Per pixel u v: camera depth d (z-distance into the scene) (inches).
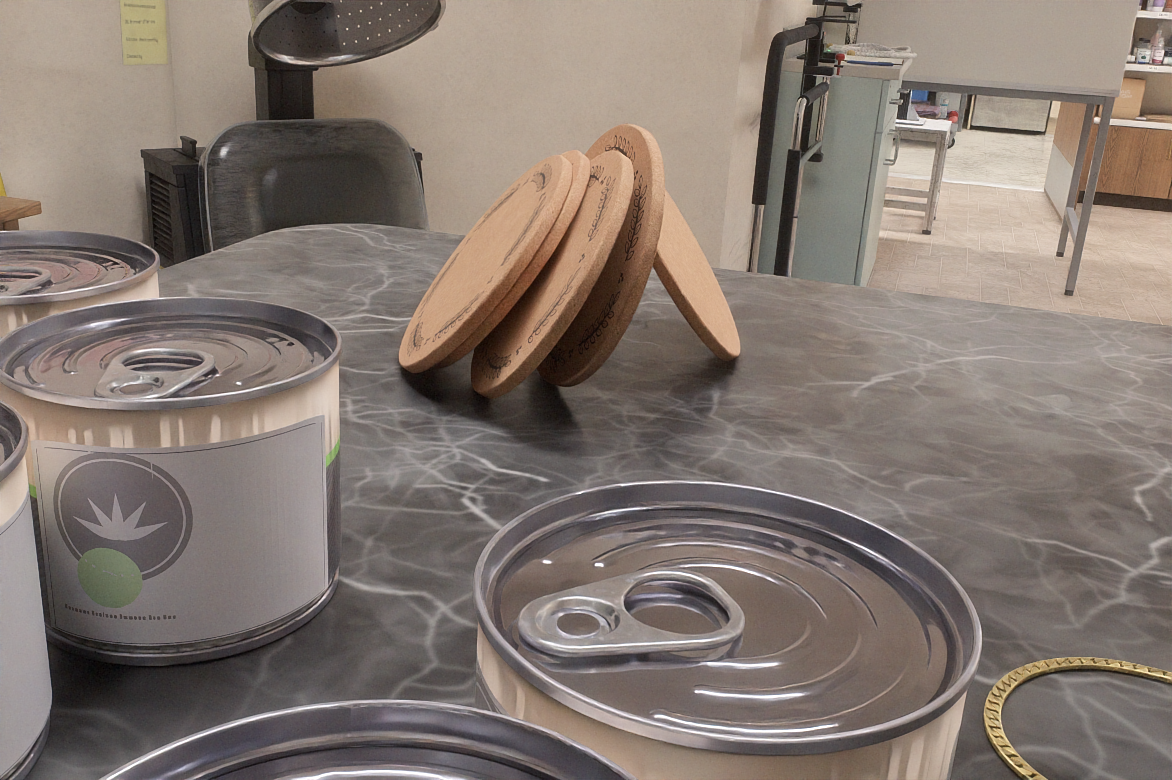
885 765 5.87
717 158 114.75
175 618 9.92
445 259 24.01
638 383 17.57
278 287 21.36
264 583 10.22
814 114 137.00
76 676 9.90
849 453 15.45
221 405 9.45
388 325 19.58
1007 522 13.74
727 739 5.57
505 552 7.46
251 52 90.63
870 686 6.33
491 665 6.48
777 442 15.67
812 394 17.54
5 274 12.87
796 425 16.30
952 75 169.68
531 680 6.02
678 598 7.14
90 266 13.36
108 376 9.85
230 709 9.59
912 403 17.41
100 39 88.00
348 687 9.96
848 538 7.97
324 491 10.66
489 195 108.70
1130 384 18.83
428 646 10.61
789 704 6.13
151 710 9.52
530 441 15.23
